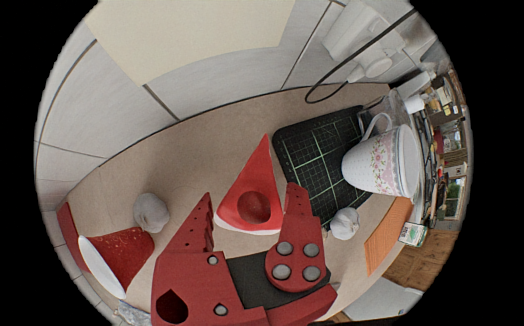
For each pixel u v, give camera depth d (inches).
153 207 4.59
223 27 2.38
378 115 5.19
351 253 6.82
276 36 3.19
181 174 6.25
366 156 4.93
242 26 2.52
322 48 4.15
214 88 5.15
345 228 5.39
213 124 6.77
